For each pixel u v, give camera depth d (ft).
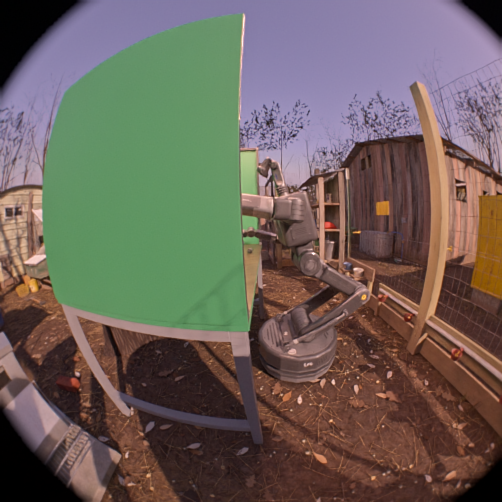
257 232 4.444
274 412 2.269
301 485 0.903
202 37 0.756
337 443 1.512
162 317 1.151
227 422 1.565
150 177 0.981
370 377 2.733
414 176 9.782
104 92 0.789
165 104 0.886
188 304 1.134
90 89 0.745
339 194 7.497
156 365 3.136
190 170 0.986
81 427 0.822
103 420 1.249
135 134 0.915
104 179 0.959
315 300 3.850
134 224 1.030
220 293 1.122
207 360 3.579
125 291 1.113
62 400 1.033
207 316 1.151
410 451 0.902
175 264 1.084
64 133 0.814
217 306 1.138
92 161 0.921
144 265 1.081
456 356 1.569
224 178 1.002
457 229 8.169
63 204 0.962
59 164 0.879
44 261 4.710
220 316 1.151
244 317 1.155
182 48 0.772
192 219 1.039
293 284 8.524
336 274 3.022
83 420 0.987
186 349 3.898
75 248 1.041
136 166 0.961
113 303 1.132
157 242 1.057
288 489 0.857
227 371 3.277
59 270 1.072
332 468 1.092
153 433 1.478
